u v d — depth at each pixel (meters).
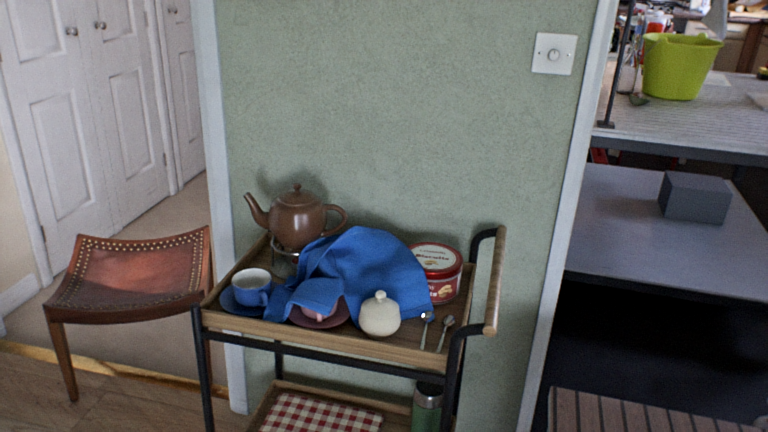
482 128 1.368
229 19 1.397
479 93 1.335
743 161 2.090
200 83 1.475
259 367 1.865
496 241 1.354
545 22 1.240
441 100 1.362
